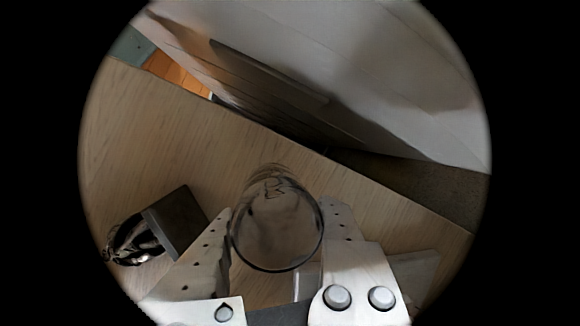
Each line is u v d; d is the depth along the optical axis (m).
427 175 0.351
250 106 0.581
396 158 0.462
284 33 0.111
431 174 0.342
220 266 0.061
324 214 0.087
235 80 0.311
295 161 0.170
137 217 0.152
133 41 0.799
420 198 0.344
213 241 0.070
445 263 0.212
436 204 0.305
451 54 0.059
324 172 0.174
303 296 0.172
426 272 0.188
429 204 0.319
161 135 0.153
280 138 0.165
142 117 0.149
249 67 0.190
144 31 0.228
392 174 0.452
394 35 0.069
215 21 0.131
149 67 0.841
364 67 0.102
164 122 0.152
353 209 0.183
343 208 0.093
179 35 0.196
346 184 0.178
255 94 0.353
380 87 0.120
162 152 0.155
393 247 0.195
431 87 0.086
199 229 0.149
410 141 0.190
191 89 0.882
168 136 0.154
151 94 0.148
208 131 0.158
